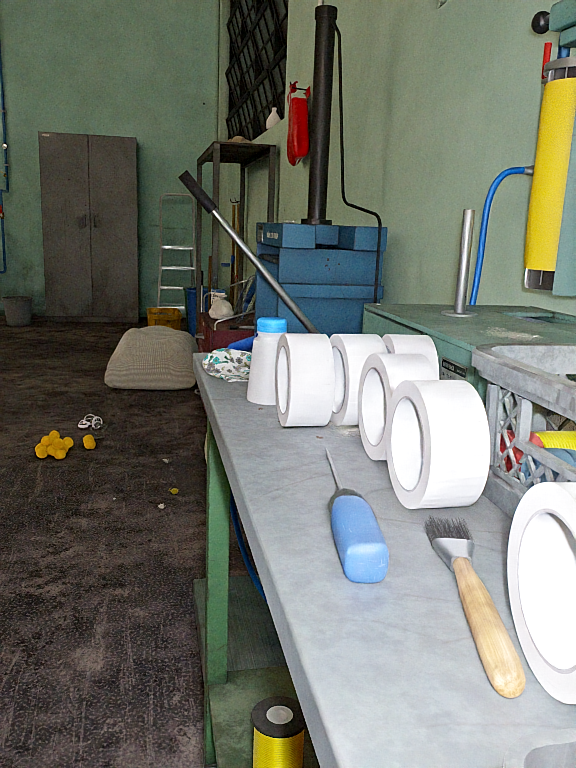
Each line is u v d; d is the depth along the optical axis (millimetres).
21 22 6605
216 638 1298
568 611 383
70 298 6854
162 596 1968
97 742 1413
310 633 397
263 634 1668
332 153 2838
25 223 7033
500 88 1499
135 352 4344
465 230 1042
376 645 388
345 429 797
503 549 511
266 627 1697
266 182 4376
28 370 4734
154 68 6932
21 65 6691
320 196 2159
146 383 4299
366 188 2409
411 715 333
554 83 997
